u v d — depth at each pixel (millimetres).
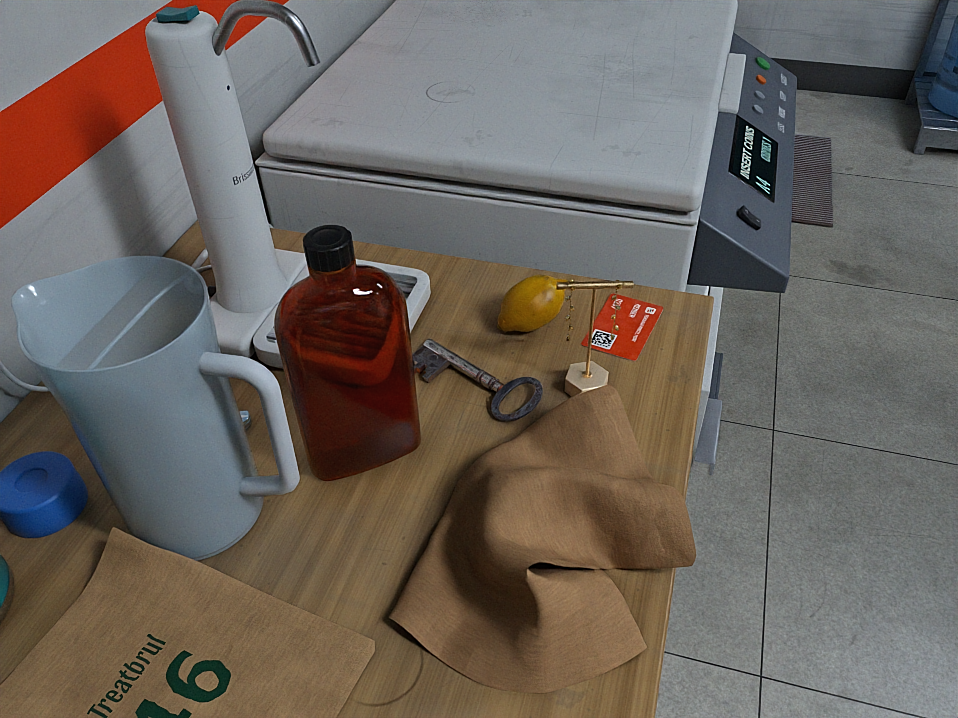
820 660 1455
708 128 917
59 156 732
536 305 752
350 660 543
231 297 767
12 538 625
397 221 960
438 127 932
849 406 1902
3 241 690
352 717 518
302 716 518
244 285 758
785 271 887
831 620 1511
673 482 647
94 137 769
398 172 917
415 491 648
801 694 1412
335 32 1199
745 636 1492
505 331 778
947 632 1488
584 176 854
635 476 622
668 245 876
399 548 609
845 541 1635
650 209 866
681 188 831
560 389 726
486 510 568
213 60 629
